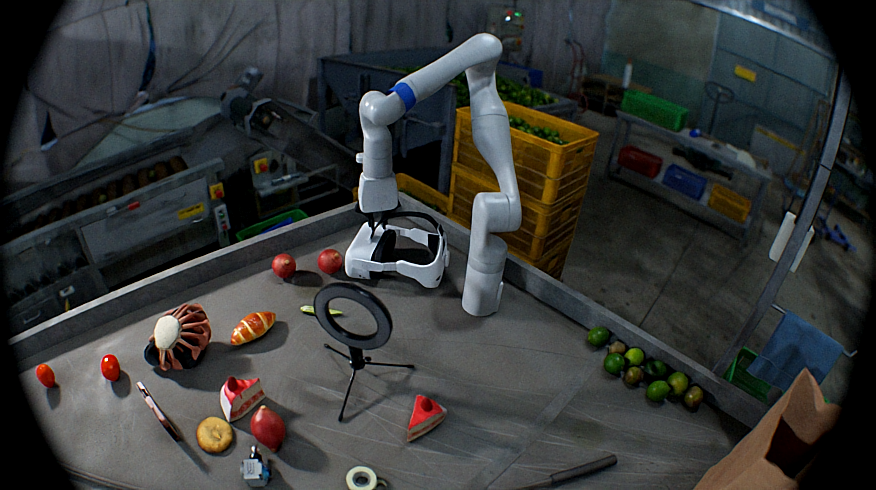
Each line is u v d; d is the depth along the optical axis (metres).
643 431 0.724
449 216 2.190
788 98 4.647
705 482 0.523
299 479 0.609
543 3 5.298
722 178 4.341
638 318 2.060
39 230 1.102
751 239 2.979
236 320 0.937
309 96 3.491
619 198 3.385
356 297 0.695
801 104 4.463
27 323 1.096
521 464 0.675
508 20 4.235
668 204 3.400
